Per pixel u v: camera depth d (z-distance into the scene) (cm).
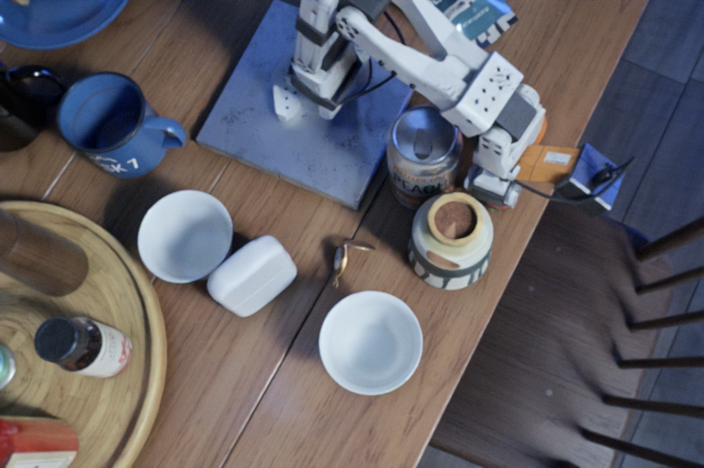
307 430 63.3
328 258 68.1
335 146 70.1
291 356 65.5
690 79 150.8
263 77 73.2
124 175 71.1
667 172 144.8
